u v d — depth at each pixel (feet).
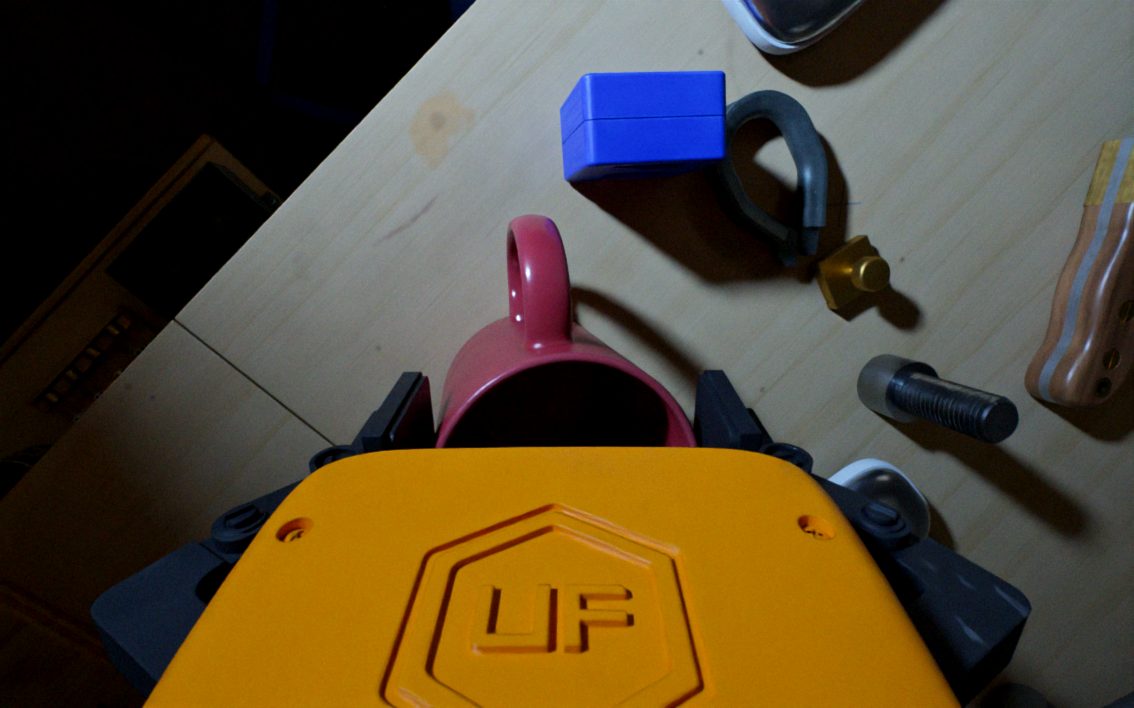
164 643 0.303
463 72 0.735
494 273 0.787
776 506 0.297
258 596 0.247
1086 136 0.919
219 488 0.771
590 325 0.825
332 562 0.262
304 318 0.753
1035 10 0.864
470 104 0.743
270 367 0.756
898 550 0.369
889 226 0.884
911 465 0.970
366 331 0.770
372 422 0.459
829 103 0.831
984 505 1.014
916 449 0.966
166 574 0.350
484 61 0.737
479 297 0.789
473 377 0.545
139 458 0.746
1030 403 0.993
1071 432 1.020
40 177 3.573
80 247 3.679
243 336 0.743
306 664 0.213
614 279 0.819
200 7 3.568
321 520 0.291
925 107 0.860
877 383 0.877
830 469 0.942
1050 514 1.045
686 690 0.199
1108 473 1.053
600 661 0.213
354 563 0.260
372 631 0.224
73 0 3.445
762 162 0.829
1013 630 0.307
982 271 0.928
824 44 0.814
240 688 0.206
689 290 0.843
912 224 0.890
